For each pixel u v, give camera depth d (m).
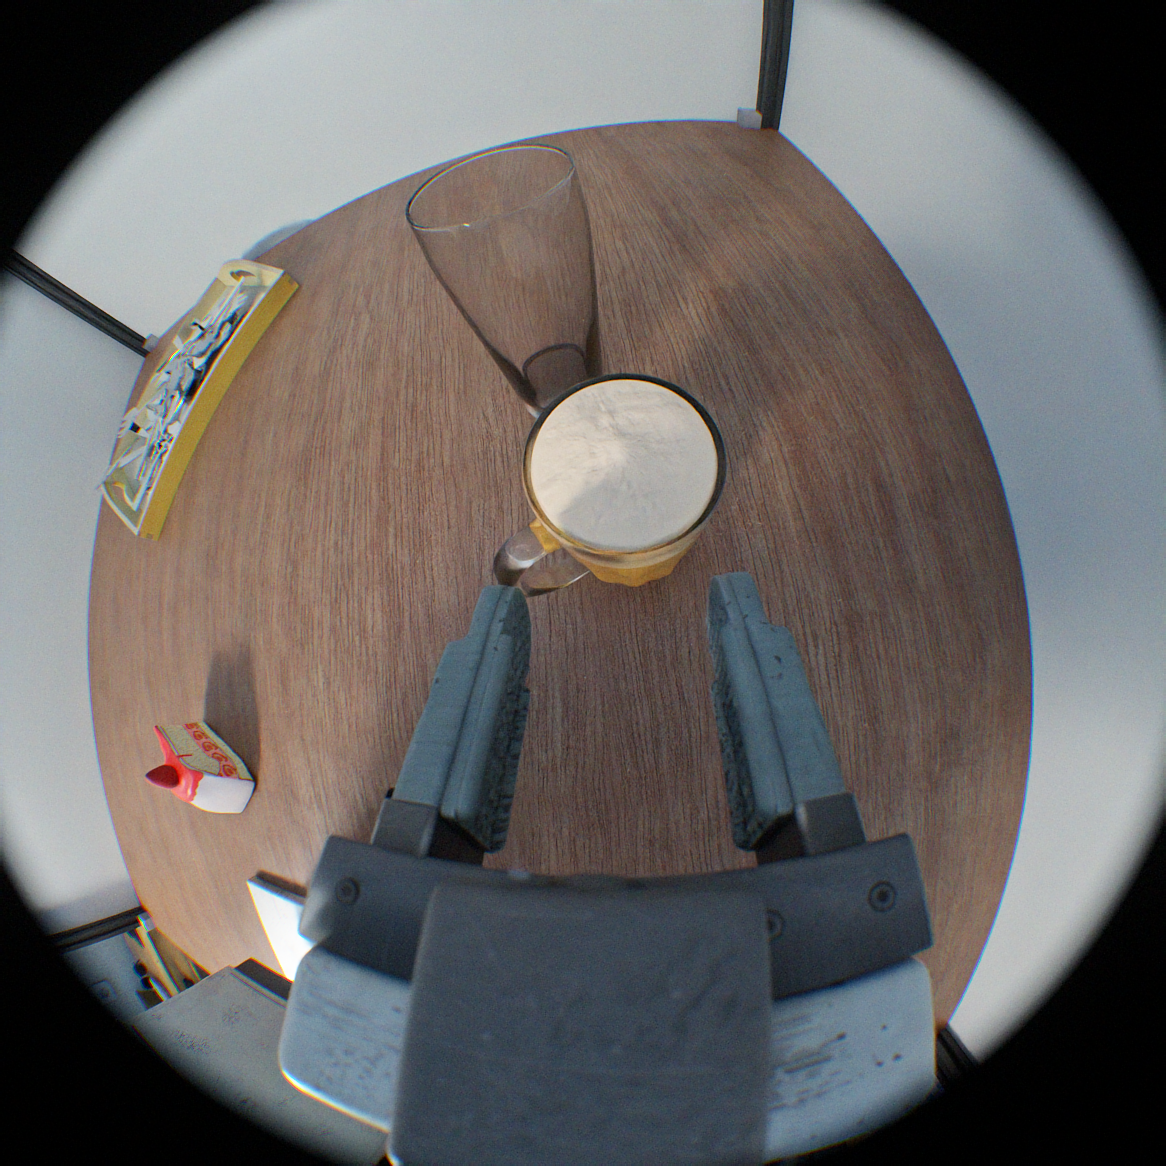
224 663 0.307
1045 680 0.168
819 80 0.181
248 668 0.300
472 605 0.271
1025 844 0.144
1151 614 0.067
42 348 0.230
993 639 0.200
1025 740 0.177
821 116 0.226
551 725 0.250
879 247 0.266
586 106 0.330
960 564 0.216
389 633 0.279
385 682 0.273
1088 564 0.127
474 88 0.281
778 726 0.069
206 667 0.312
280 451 0.333
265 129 0.232
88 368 0.364
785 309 0.270
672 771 0.232
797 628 0.234
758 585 0.243
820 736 0.065
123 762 0.333
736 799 0.079
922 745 0.202
